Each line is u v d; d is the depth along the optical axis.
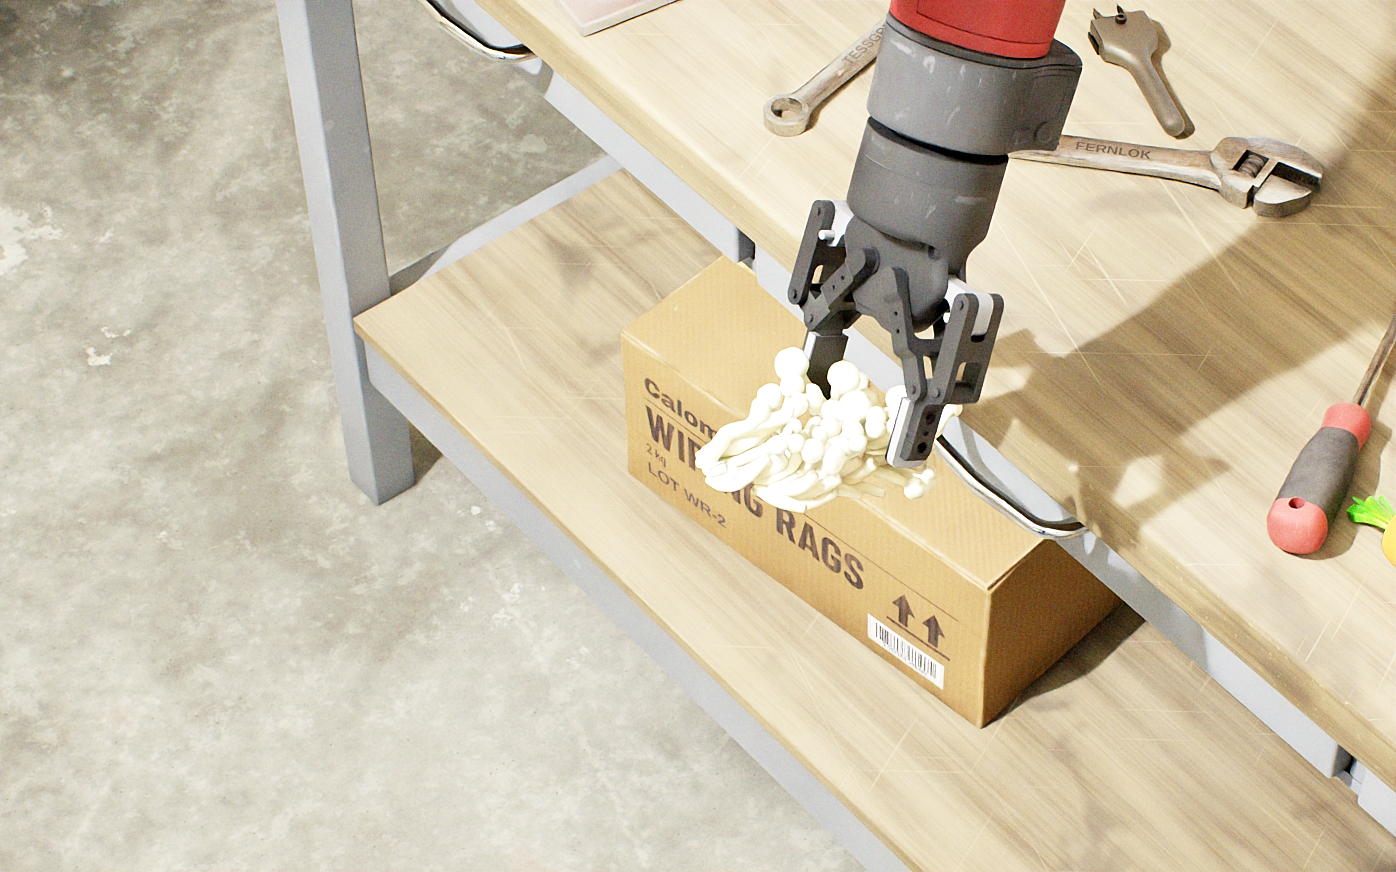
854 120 1.985
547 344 2.726
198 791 2.720
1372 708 1.698
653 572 2.567
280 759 2.743
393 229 3.160
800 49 2.026
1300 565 1.761
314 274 3.118
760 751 2.537
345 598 2.859
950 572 2.367
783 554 2.523
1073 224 1.929
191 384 3.021
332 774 2.734
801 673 2.504
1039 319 1.877
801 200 1.938
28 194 3.182
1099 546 1.937
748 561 2.576
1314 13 2.058
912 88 1.608
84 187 3.189
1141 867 2.393
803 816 2.716
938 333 1.675
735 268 2.551
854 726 2.472
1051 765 2.452
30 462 2.955
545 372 2.705
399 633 2.834
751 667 2.507
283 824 2.700
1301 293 1.895
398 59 3.321
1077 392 1.841
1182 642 1.916
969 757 2.455
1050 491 1.833
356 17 3.362
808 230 1.717
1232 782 2.445
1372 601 1.745
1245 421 1.829
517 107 3.277
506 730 2.768
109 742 2.751
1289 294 1.895
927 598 2.410
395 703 2.784
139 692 2.787
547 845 2.692
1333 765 1.855
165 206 3.174
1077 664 2.516
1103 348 1.863
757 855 2.689
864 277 1.684
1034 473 1.837
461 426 2.668
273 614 2.845
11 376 3.023
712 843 2.696
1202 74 2.018
